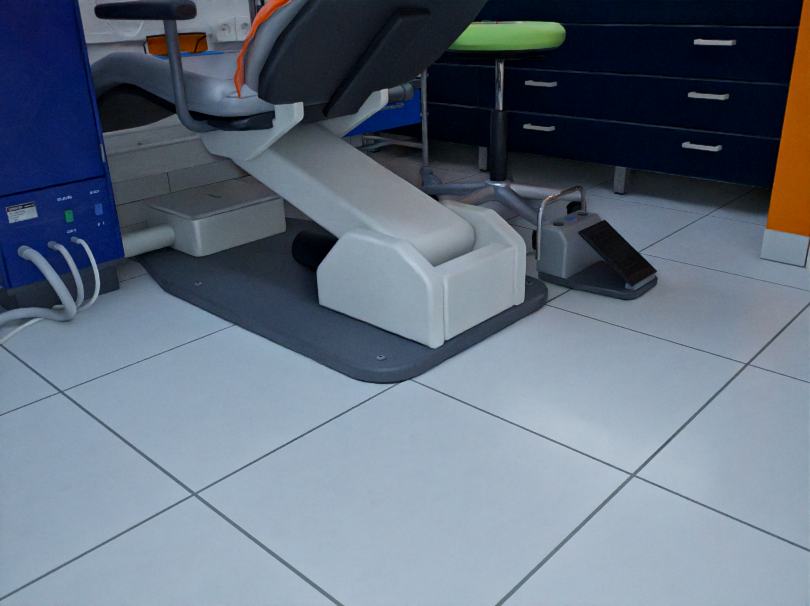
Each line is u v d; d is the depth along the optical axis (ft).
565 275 5.660
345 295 4.943
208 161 9.068
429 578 2.913
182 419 4.063
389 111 7.602
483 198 7.019
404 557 3.025
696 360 4.537
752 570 2.899
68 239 5.429
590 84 7.861
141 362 4.714
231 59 5.850
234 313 5.164
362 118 5.568
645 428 3.857
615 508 3.272
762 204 7.682
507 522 3.207
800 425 3.839
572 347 4.748
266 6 3.962
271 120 5.013
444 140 9.494
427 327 4.481
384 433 3.882
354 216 4.886
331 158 5.404
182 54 5.958
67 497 3.446
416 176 9.242
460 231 4.987
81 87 5.217
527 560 2.989
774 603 2.740
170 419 4.066
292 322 4.957
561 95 8.141
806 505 3.250
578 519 3.212
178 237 6.341
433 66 9.252
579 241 5.684
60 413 4.154
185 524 3.250
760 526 3.134
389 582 2.898
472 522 3.213
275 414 4.087
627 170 8.067
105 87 6.074
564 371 4.454
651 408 4.037
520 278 5.064
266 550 3.087
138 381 4.481
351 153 5.544
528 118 8.523
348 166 5.359
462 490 3.421
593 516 3.227
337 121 5.765
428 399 4.193
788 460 3.561
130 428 3.991
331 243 5.594
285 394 4.289
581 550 3.034
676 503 3.291
